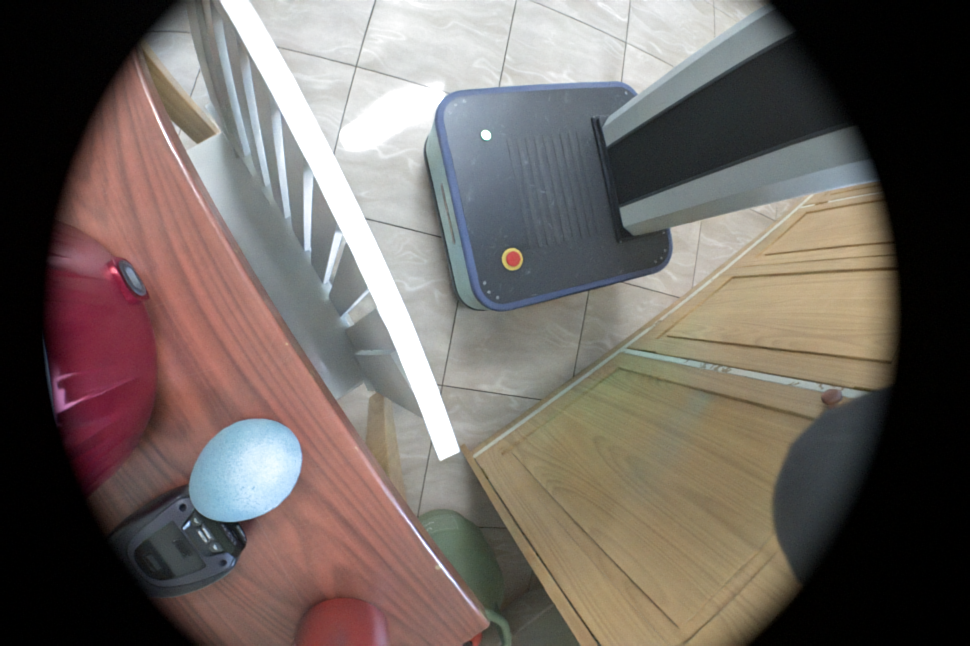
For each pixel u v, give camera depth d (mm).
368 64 969
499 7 1056
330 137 953
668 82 626
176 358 237
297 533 260
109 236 223
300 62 924
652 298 1215
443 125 766
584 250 855
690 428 644
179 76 846
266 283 539
